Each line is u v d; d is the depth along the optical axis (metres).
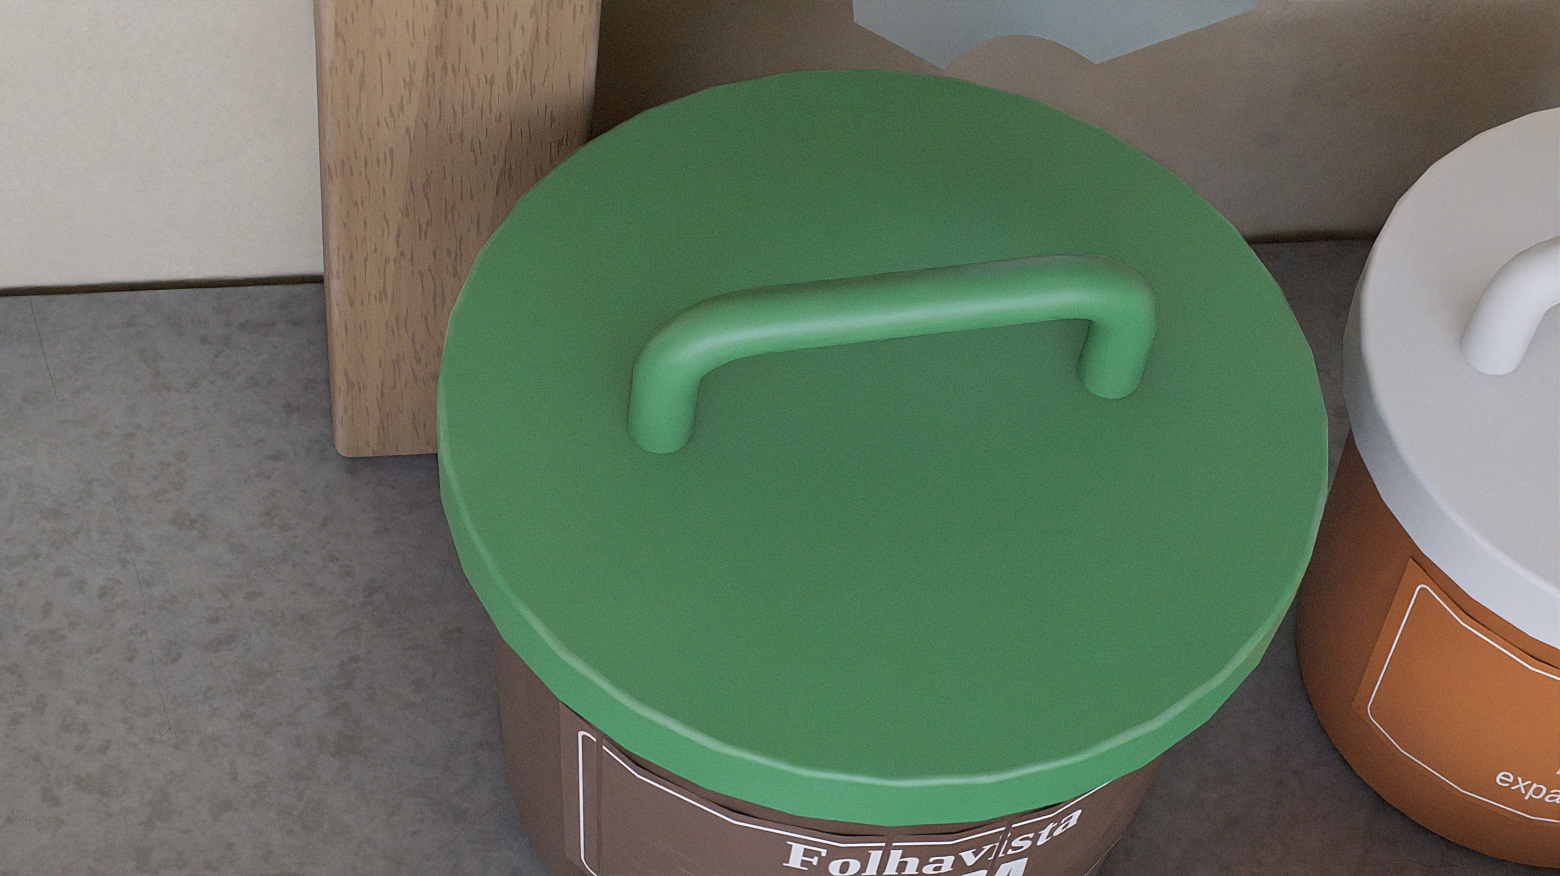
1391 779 0.619
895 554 0.515
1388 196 0.695
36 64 0.613
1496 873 0.622
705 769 0.502
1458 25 0.649
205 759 0.614
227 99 0.628
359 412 0.636
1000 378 0.535
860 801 0.500
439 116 0.564
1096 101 0.657
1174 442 0.531
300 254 0.671
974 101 0.565
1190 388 0.537
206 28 0.610
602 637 0.504
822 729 0.498
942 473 0.524
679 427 0.517
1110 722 0.502
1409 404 0.551
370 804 0.611
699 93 0.561
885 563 0.514
